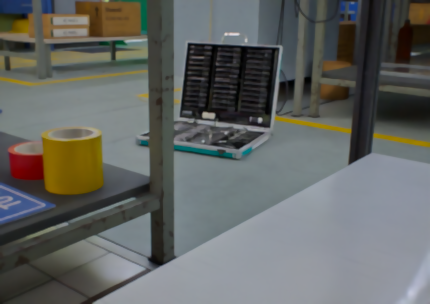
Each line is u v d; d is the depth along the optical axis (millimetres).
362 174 812
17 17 5407
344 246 564
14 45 5435
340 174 809
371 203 691
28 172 950
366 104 892
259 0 2358
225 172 1537
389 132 2086
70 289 892
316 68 2274
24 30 5067
